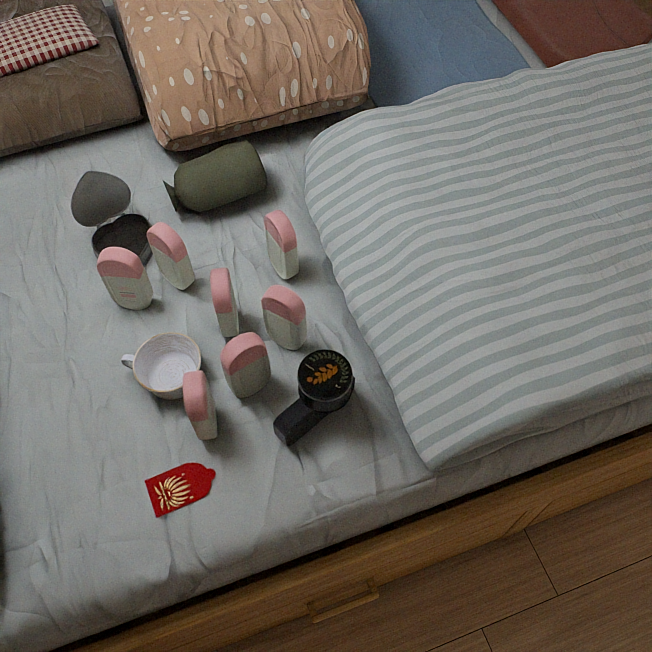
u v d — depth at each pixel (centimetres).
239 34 113.8
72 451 97.1
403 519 109.6
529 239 101.9
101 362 105.1
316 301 111.3
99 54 130.9
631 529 138.1
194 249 117.3
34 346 106.6
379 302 101.9
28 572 88.1
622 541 136.7
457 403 90.5
